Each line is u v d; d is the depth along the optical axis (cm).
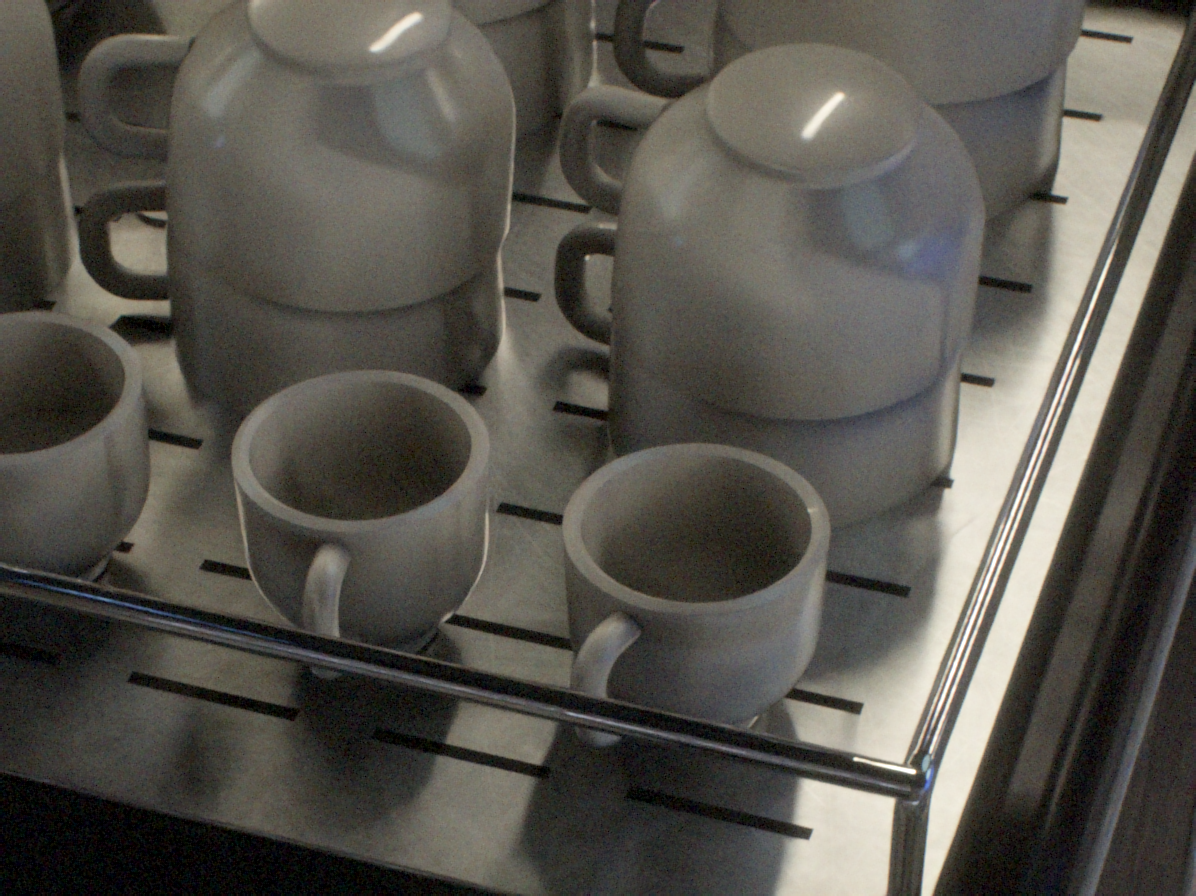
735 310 78.3
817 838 75.1
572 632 75.9
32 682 80.0
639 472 76.7
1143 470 81.2
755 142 77.8
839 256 77.5
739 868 74.5
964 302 80.5
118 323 90.6
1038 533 82.6
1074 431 85.6
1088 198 93.2
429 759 77.5
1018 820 73.2
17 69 86.6
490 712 78.6
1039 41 89.1
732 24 91.1
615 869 74.6
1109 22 100.0
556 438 86.2
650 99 82.0
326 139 81.3
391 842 75.5
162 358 89.4
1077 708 75.6
